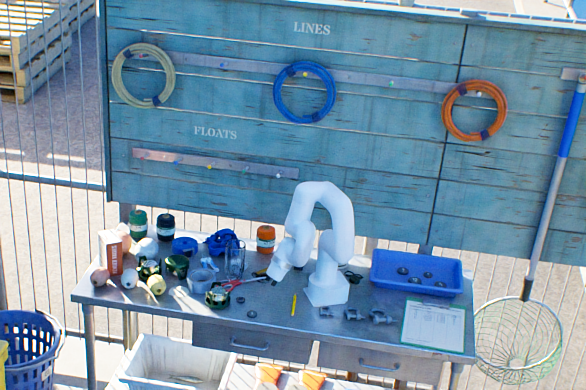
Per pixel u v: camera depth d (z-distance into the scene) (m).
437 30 3.120
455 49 3.141
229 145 3.516
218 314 3.198
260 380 3.878
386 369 3.133
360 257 3.604
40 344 4.120
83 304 3.317
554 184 3.271
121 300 3.247
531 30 3.039
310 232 3.047
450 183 3.405
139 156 3.617
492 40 3.098
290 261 3.108
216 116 3.464
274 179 3.554
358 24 3.167
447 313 3.265
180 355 3.881
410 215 3.510
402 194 3.472
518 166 3.315
